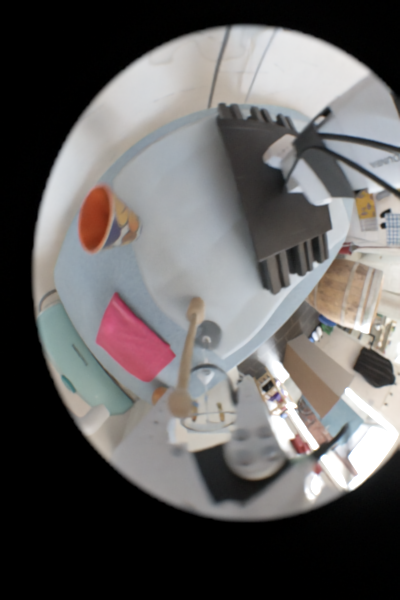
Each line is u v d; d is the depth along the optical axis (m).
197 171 0.101
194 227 0.112
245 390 0.065
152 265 0.100
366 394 0.565
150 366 0.105
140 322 0.095
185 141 0.085
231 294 0.139
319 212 0.129
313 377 0.915
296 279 0.175
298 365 1.190
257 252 0.104
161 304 0.109
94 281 0.064
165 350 0.111
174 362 0.123
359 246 1.342
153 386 0.111
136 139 0.077
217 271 0.129
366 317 0.570
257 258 0.105
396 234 0.538
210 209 0.115
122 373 0.085
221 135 0.072
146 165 0.074
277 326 0.177
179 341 0.123
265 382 1.310
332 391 0.637
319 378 0.831
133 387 0.094
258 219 0.099
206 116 0.083
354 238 1.458
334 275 0.909
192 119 0.078
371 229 0.952
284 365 1.508
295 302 0.184
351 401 1.262
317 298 1.087
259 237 0.102
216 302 0.134
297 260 0.138
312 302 1.213
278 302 0.168
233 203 0.123
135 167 0.068
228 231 0.126
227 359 0.153
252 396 0.057
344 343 1.368
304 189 0.073
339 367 0.851
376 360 0.706
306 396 0.957
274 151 0.078
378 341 2.063
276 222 0.106
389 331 1.872
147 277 0.099
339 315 0.829
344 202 0.218
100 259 0.067
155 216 0.093
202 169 0.102
